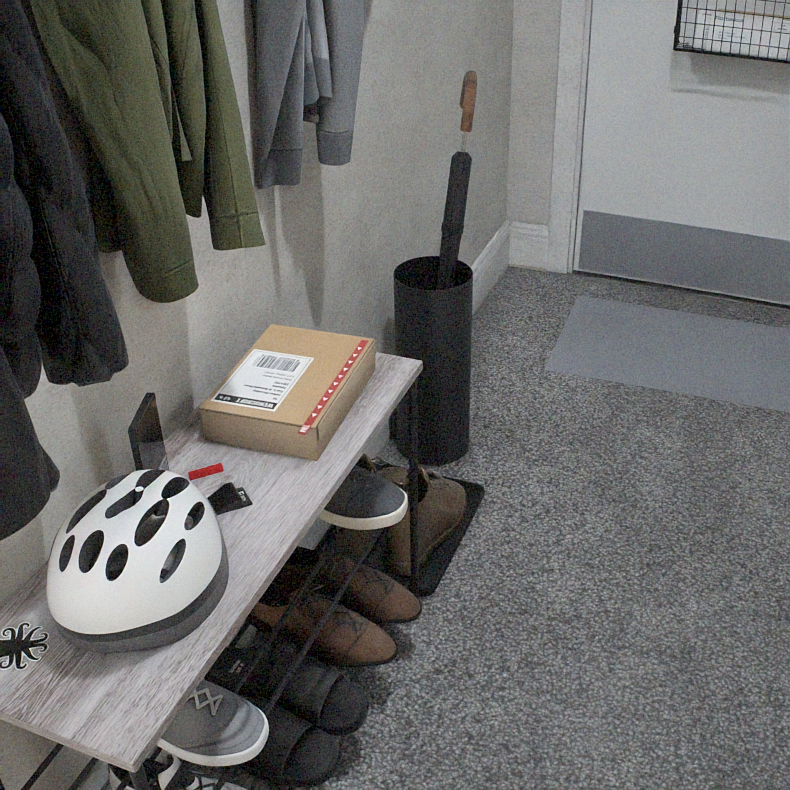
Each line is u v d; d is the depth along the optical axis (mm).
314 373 1468
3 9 823
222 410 1393
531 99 2870
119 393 1351
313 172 1774
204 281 1502
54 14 1018
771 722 1677
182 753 1253
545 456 2337
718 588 1958
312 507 1304
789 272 2852
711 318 2857
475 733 1685
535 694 1752
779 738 1648
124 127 1088
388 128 2061
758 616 1889
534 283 3072
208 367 1565
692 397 2529
